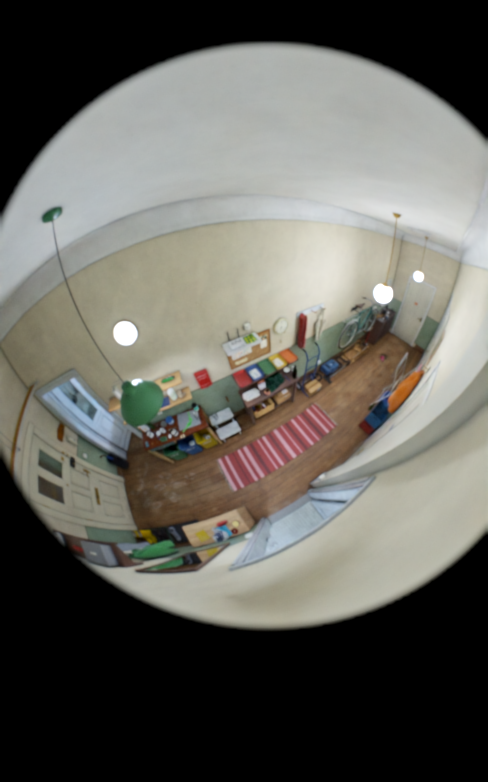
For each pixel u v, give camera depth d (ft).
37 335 1.722
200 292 5.083
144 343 4.723
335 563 0.387
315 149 0.996
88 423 4.613
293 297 7.457
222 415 8.418
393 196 1.980
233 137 0.755
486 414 0.434
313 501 5.186
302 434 8.818
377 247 9.319
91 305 3.048
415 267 11.139
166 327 4.968
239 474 6.958
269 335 7.785
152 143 0.477
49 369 2.326
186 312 5.144
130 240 2.998
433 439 1.084
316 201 4.597
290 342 9.028
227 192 3.009
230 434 8.247
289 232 5.596
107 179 0.610
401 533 0.319
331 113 0.358
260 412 9.058
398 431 2.194
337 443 8.084
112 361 4.186
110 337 3.854
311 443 8.295
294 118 0.490
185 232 3.831
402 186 1.319
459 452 0.523
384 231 8.870
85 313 2.988
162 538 2.862
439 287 9.576
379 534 0.485
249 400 8.151
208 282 5.062
